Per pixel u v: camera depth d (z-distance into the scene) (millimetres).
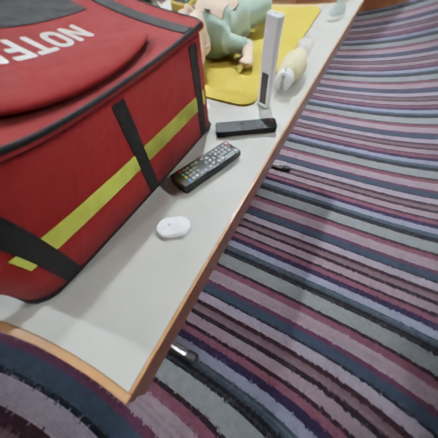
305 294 1073
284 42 846
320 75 772
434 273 1121
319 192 1415
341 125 1776
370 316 1017
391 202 1350
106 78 328
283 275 1127
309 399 878
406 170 1483
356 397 886
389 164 1520
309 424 851
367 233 1242
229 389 893
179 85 440
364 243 1209
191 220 437
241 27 815
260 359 939
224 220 434
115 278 378
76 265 372
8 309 364
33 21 407
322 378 906
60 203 314
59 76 303
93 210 362
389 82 2033
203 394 890
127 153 383
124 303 355
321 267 1143
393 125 1733
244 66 735
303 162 1571
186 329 1010
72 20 427
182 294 358
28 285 328
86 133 311
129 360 314
